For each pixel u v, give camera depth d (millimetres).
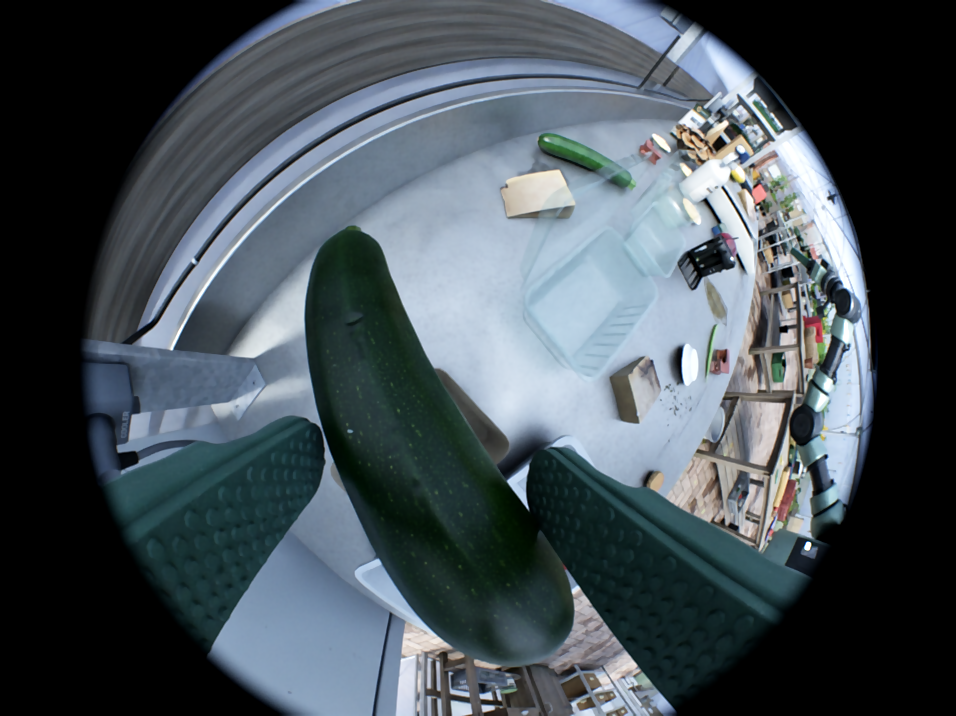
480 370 265
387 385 54
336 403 51
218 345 197
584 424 279
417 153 222
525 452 268
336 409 51
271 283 223
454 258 267
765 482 644
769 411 1744
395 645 229
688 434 309
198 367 130
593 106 267
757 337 1686
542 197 266
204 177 69
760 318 1744
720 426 1185
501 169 283
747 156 133
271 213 148
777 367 1298
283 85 58
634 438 290
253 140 86
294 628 128
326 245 73
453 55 121
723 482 1167
